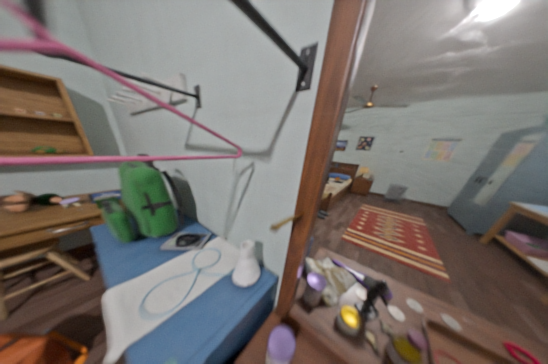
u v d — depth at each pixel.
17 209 0.814
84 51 1.009
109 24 0.707
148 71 0.604
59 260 0.959
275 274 0.480
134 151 1.130
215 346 0.290
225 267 0.475
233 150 0.426
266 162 0.364
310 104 0.263
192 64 0.425
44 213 0.879
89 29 0.920
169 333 0.305
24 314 0.851
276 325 0.421
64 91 0.888
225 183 0.501
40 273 1.101
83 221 0.908
